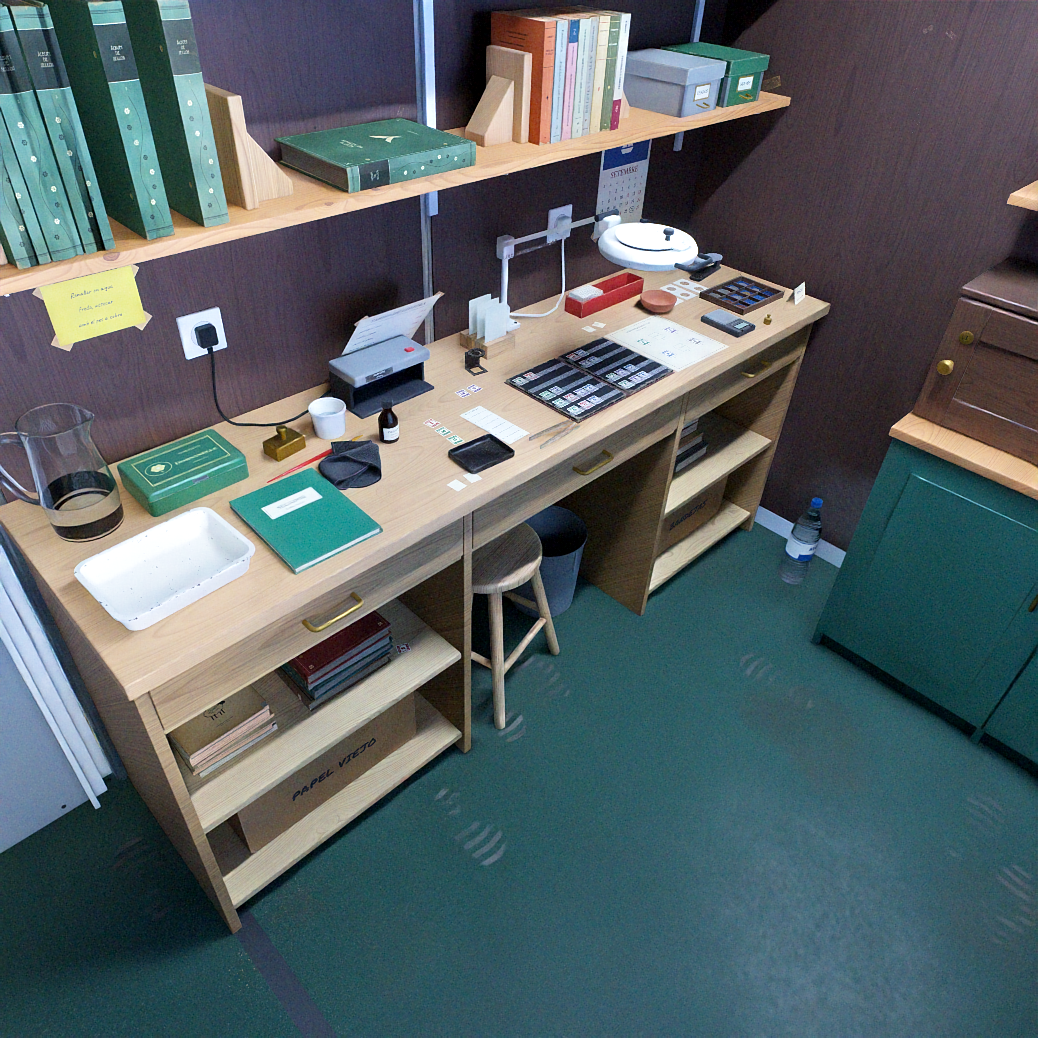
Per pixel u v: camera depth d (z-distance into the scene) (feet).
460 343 6.362
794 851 6.097
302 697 5.403
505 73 5.096
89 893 5.633
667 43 6.691
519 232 6.525
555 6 5.687
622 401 5.800
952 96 6.078
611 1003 5.219
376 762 6.219
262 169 4.072
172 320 4.795
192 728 4.960
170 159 3.781
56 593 4.067
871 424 7.698
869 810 6.397
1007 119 5.891
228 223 3.890
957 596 6.371
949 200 6.394
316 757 5.204
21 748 5.494
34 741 5.543
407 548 4.770
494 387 5.882
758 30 6.899
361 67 4.873
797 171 7.175
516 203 6.344
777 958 5.482
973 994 5.354
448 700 6.423
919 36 6.067
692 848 6.082
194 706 4.138
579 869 5.917
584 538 7.625
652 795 6.421
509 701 7.093
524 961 5.399
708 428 8.456
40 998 5.105
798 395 8.140
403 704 6.048
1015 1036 5.166
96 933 5.426
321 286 5.426
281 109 4.649
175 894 5.652
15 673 5.182
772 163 7.309
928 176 6.429
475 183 5.948
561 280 7.199
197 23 4.124
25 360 4.317
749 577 8.499
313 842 5.721
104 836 5.964
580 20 4.973
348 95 4.901
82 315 4.410
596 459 5.855
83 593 4.074
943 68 6.043
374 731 5.941
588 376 6.010
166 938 5.420
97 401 4.708
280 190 4.195
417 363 5.623
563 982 5.307
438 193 5.749
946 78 6.057
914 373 7.188
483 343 6.209
